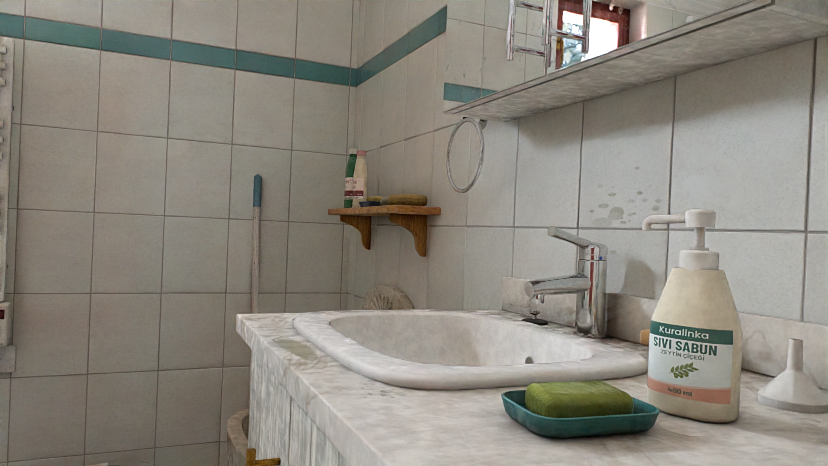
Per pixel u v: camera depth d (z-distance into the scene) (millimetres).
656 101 920
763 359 730
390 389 590
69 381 1893
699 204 842
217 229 2062
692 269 542
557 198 1131
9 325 1772
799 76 720
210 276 2057
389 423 485
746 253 774
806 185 708
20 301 1835
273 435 853
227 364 2086
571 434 462
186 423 2036
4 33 1803
